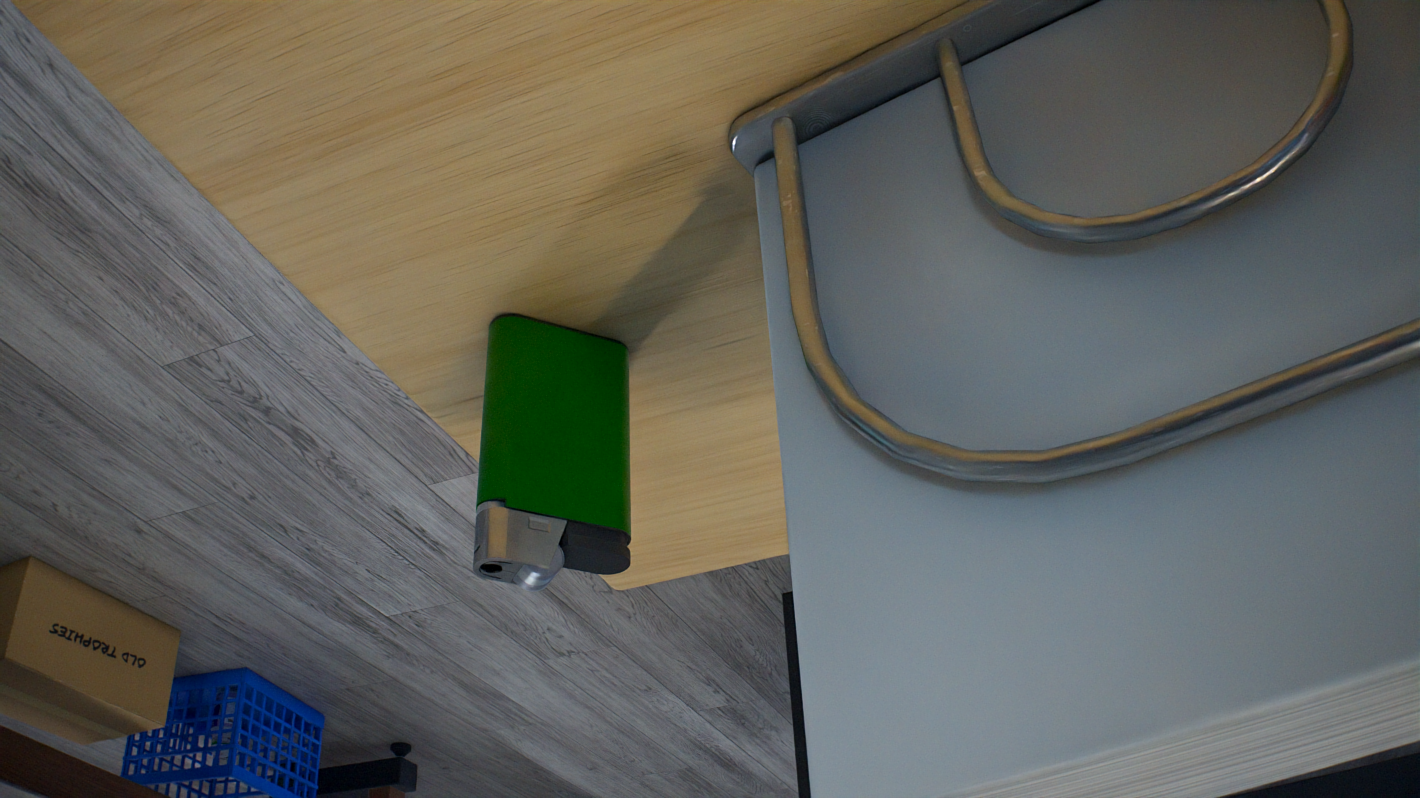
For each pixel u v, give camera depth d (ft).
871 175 0.694
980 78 0.682
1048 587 0.514
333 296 0.854
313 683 9.046
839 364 0.640
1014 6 0.665
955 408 0.586
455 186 0.774
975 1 0.671
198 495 6.733
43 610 7.190
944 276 0.628
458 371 0.935
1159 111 0.601
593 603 8.087
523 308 0.878
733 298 0.883
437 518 7.064
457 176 0.767
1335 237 0.513
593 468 0.838
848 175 0.704
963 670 0.517
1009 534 0.537
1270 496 0.477
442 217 0.797
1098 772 0.483
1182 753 0.473
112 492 6.666
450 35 0.677
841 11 0.679
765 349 0.934
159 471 6.508
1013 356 0.581
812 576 0.585
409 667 8.846
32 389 5.828
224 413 6.091
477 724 9.880
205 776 8.298
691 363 0.944
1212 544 0.481
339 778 10.127
